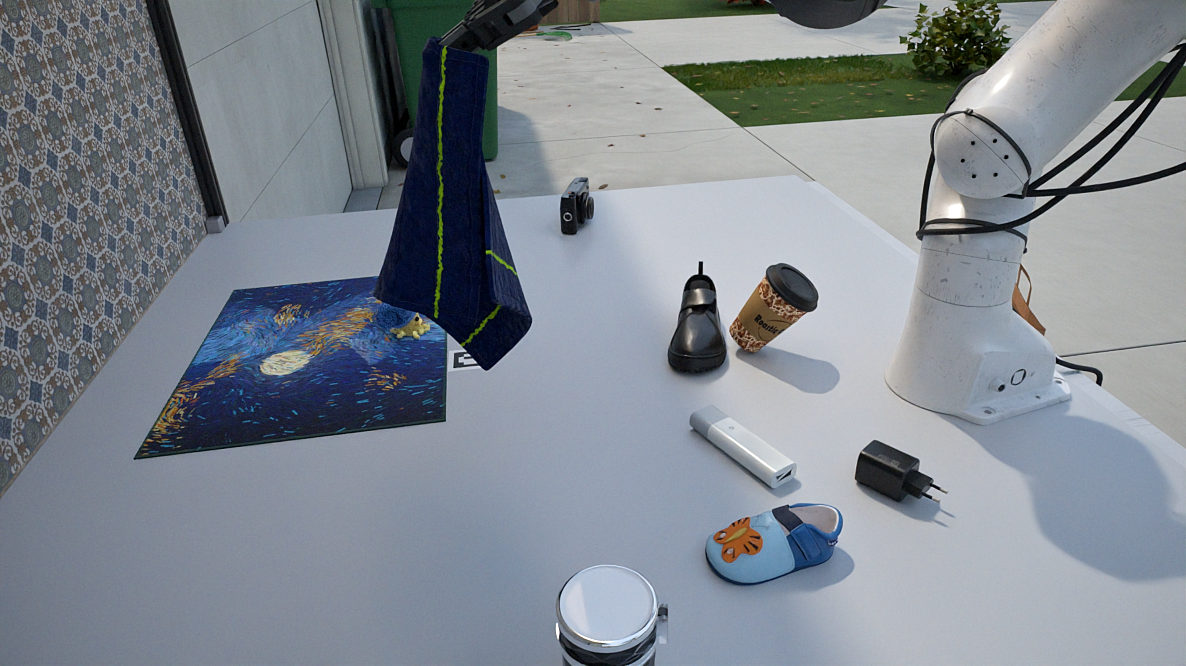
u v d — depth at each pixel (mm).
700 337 1022
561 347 1098
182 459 891
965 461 848
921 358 930
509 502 810
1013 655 626
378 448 899
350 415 957
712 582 705
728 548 706
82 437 935
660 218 1551
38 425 922
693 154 4634
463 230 630
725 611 675
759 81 6497
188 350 1121
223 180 2137
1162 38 692
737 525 720
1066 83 720
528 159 4639
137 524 795
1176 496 787
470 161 598
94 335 1073
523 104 6014
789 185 1714
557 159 4621
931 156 926
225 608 693
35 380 925
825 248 1390
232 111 2293
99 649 657
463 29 581
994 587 690
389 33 5388
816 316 1160
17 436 880
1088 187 748
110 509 817
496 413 956
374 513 800
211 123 2091
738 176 4225
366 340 1128
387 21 5308
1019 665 618
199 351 1113
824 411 940
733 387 993
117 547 766
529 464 865
